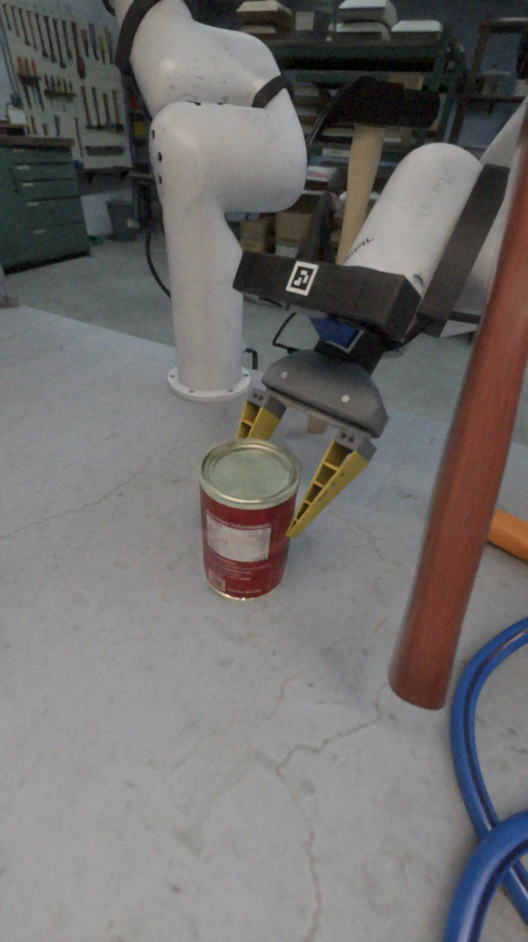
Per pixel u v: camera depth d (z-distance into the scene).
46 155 3.223
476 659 0.280
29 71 3.439
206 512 0.277
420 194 0.267
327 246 0.307
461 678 0.275
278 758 0.244
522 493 0.450
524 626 0.283
